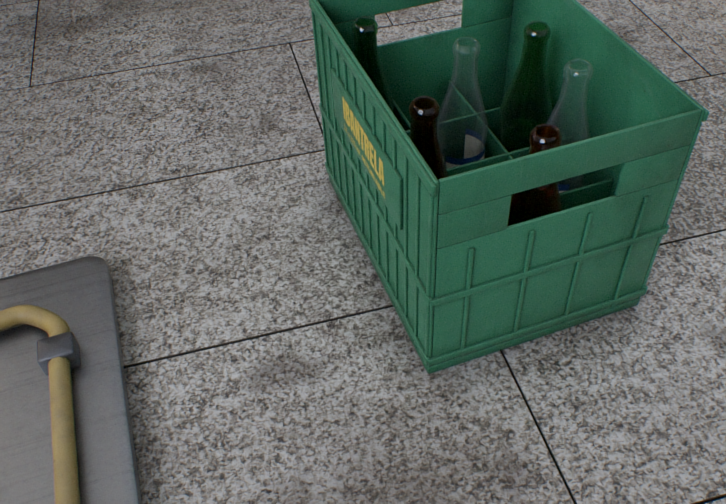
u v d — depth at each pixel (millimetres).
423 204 619
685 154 663
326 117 875
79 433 700
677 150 655
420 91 930
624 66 717
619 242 717
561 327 790
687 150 660
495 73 952
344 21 827
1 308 812
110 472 670
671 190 692
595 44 752
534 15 851
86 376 745
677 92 654
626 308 811
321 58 830
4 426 708
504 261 676
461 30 889
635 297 796
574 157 613
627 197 676
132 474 670
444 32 883
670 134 636
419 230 650
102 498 653
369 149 724
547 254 692
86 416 712
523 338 778
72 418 692
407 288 744
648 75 686
